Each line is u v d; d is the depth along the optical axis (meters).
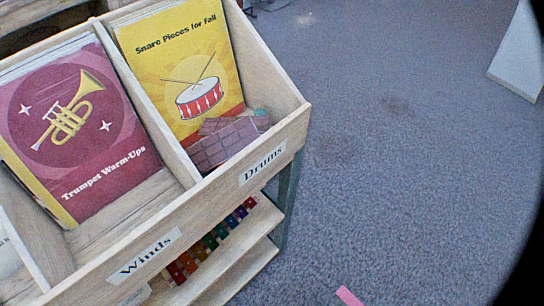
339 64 2.124
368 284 1.055
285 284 1.080
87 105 0.449
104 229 0.506
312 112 1.767
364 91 1.888
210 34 0.568
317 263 1.131
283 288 1.070
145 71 0.505
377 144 1.559
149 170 0.578
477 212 1.219
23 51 0.395
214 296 0.976
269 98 0.621
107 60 0.446
